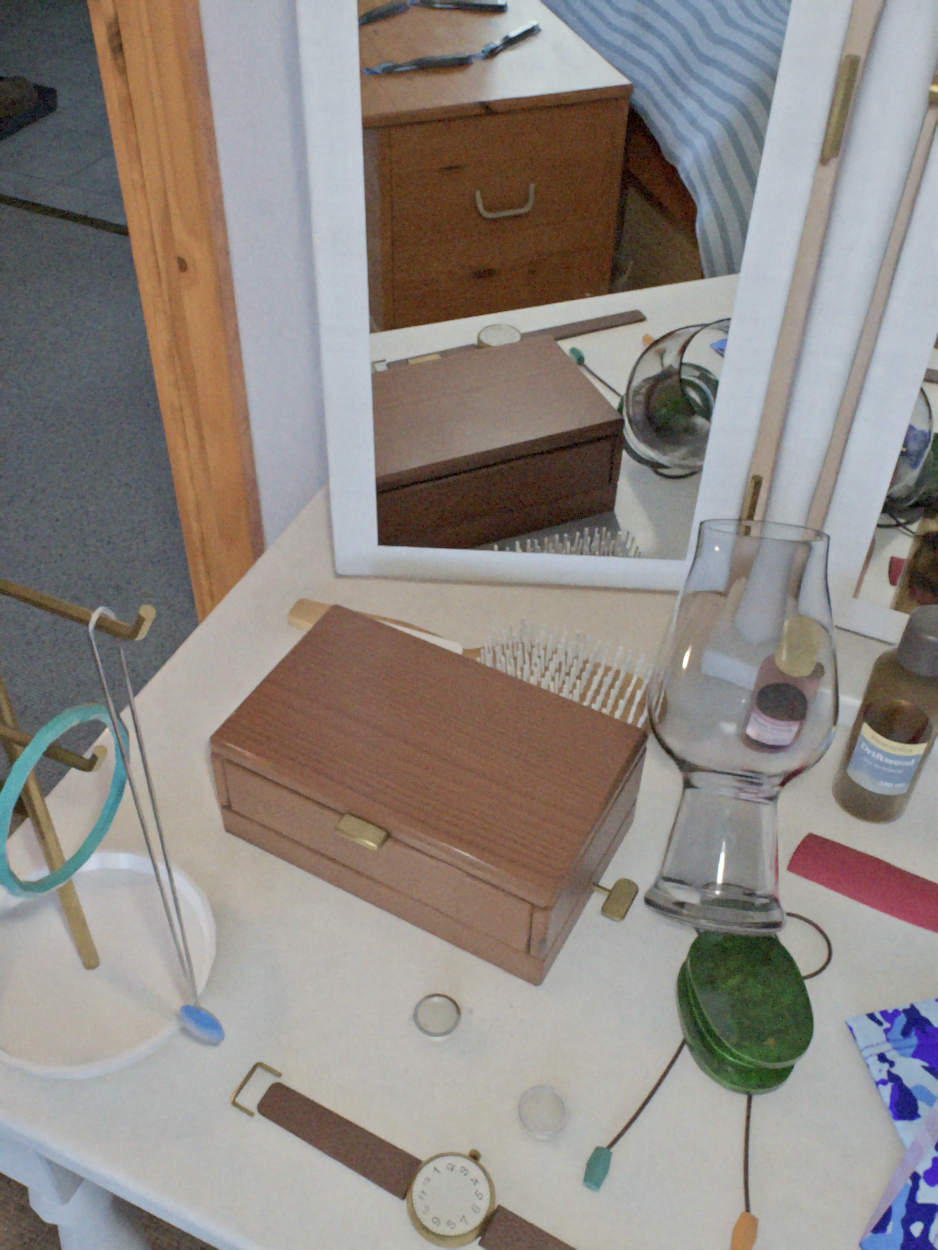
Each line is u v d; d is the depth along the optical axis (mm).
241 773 590
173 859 625
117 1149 521
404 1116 533
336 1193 510
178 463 923
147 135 744
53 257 2598
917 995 579
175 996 565
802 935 601
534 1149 524
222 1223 501
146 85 722
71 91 3221
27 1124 528
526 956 565
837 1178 518
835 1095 544
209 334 816
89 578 1895
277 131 719
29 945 583
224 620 748
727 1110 538
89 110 3137
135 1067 547
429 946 593
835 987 581
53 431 2162
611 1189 513
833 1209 509
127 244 2644
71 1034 551
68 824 639
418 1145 525
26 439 2144
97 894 603
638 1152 524
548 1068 550
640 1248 497
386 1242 497
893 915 609
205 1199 507
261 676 716
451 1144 525
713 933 577
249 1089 541
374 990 576
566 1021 566
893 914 609
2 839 404
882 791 630
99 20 708
